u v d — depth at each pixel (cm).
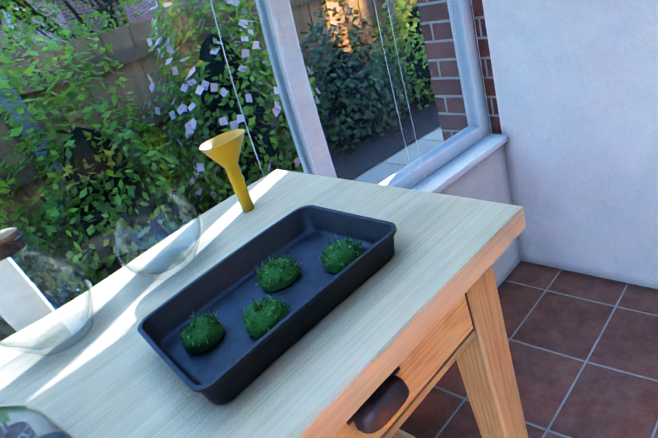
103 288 59.3
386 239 54.3
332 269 55.1
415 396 56.6
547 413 138.3
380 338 45.2
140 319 51.1
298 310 44.0
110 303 55.2
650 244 172.9
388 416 48.5
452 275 53.1
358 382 41.3
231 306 51.6
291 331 44.1
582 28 142.8
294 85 102.1
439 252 57.6
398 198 72.3
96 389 39.9
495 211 64.9
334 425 38.9
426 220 65.0
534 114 168.2
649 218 167.5
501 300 188.0
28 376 42.4
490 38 160.2
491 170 177.3
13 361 45.1
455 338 62.9
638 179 161.6
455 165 158.5
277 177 88.8
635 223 171.5
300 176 87.1
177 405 38.0
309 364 42.7
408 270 55.0
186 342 43.5
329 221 63.4
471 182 166.9
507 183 189.3
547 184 181.7
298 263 55.5
